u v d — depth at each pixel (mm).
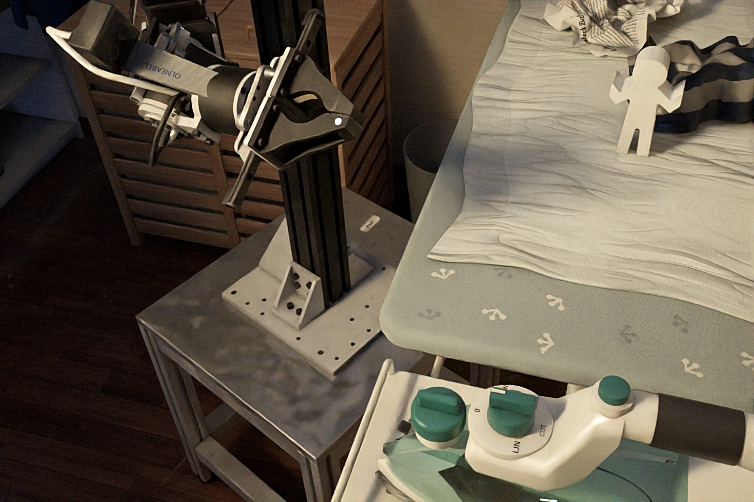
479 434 480
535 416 488
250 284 1277
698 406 437
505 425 472
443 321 676
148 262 2034
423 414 499
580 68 964
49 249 2087
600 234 746
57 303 1941
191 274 1995
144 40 725
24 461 1618
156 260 2039
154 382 1750
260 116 607
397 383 652
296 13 914
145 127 1789
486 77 954
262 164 1757
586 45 992
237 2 1723
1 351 1835
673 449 438
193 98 650
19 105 2443
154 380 1754
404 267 727
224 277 1305
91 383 1756
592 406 448
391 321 681
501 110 903
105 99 1768
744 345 644
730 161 815
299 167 1063
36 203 2231
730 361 633
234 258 1338
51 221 2170
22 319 1906
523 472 473
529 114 896
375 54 1781
